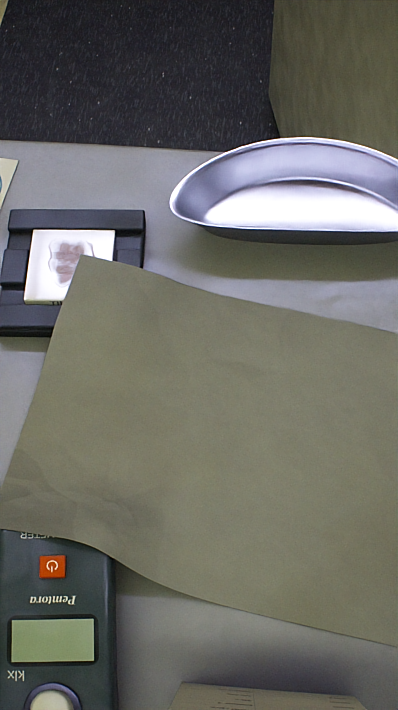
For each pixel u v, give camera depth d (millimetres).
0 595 565
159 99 1899
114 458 629
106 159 738
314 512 610
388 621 579
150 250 701
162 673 568
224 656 572
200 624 582
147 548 592
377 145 1163
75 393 648
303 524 607
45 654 548
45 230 686
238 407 643
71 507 599
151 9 2016
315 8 1346
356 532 604
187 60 1946
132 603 588
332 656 571
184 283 688
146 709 559
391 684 562
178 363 658
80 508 598
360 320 672
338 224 706
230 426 637
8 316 658
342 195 718
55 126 1874
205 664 571
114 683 546
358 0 1122
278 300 680
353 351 660
